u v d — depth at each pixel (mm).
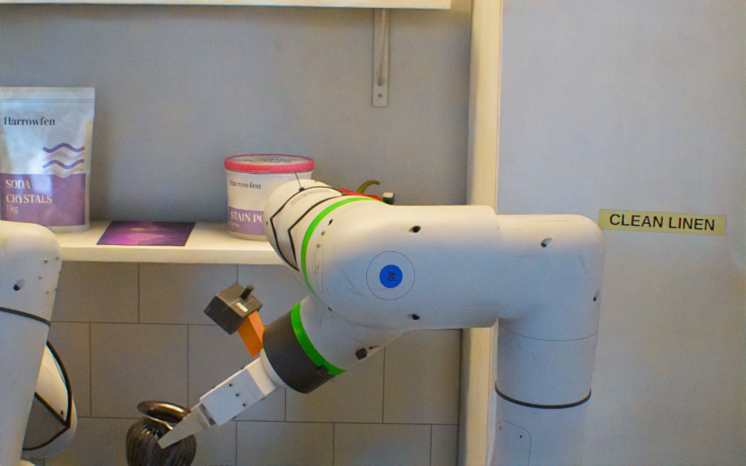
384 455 3070
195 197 3006
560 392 2031
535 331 2010
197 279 3020
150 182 3001
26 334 2042
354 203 2046
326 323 2422
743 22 2402
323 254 1973
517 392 2040
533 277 1983
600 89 2415
